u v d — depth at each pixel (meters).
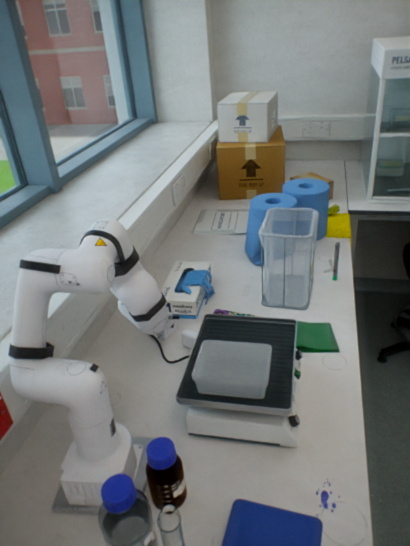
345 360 1.173
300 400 1.066
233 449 0.961
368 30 2.276
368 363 2.428
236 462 0.933
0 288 1.097
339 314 1.346
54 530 0.836
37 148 1.587
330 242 1.749
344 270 1.562
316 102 2.505
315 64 2.409
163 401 1.094
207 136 2.283
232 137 2.132
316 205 1.677
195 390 0.954
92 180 1.778
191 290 1.399
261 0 2.314
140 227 1.461
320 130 2.510
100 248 0.790
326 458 0.927
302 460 0.927
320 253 1.678
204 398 0.933
